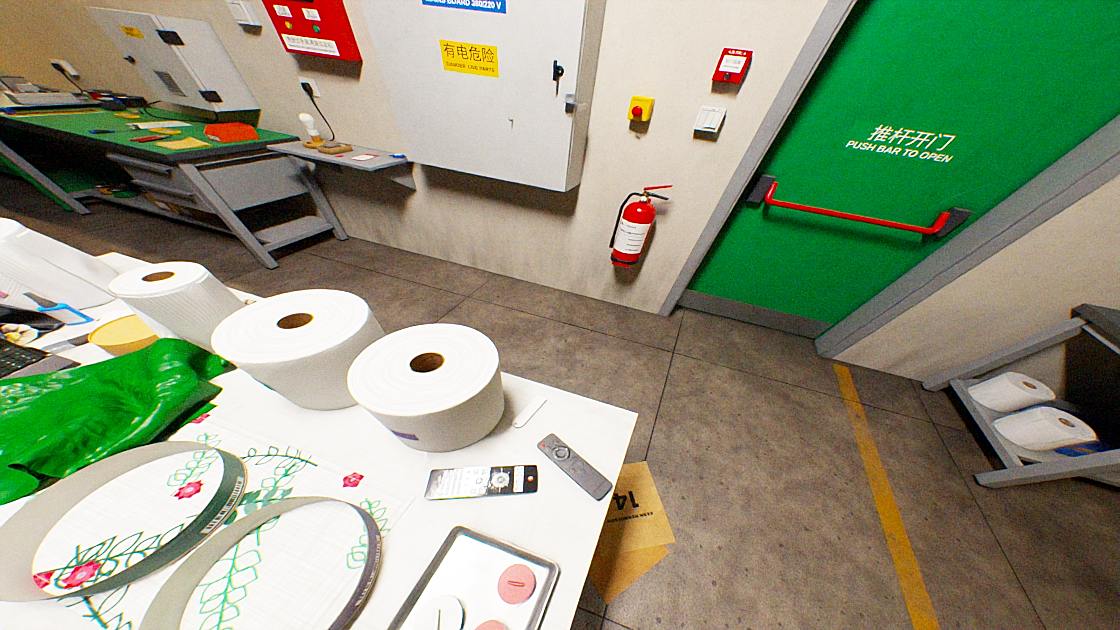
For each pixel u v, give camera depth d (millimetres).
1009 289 1327
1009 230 1170
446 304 1946
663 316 2070
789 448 1411
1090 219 1085
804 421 1533
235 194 1754
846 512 1221
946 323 1524
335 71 1505
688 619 938
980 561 1135
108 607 377
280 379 489
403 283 2067
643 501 1178
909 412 1643
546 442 576
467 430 513
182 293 554
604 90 1233
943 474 1387
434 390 438
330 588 408
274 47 1508
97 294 733
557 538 476
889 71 1066
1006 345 1516
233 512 460
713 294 2000
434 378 454
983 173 1187
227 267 2015
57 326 675
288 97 1693
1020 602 1052
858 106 1153
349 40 1347
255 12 1409
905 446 1480
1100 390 1542
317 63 1503
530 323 1887
